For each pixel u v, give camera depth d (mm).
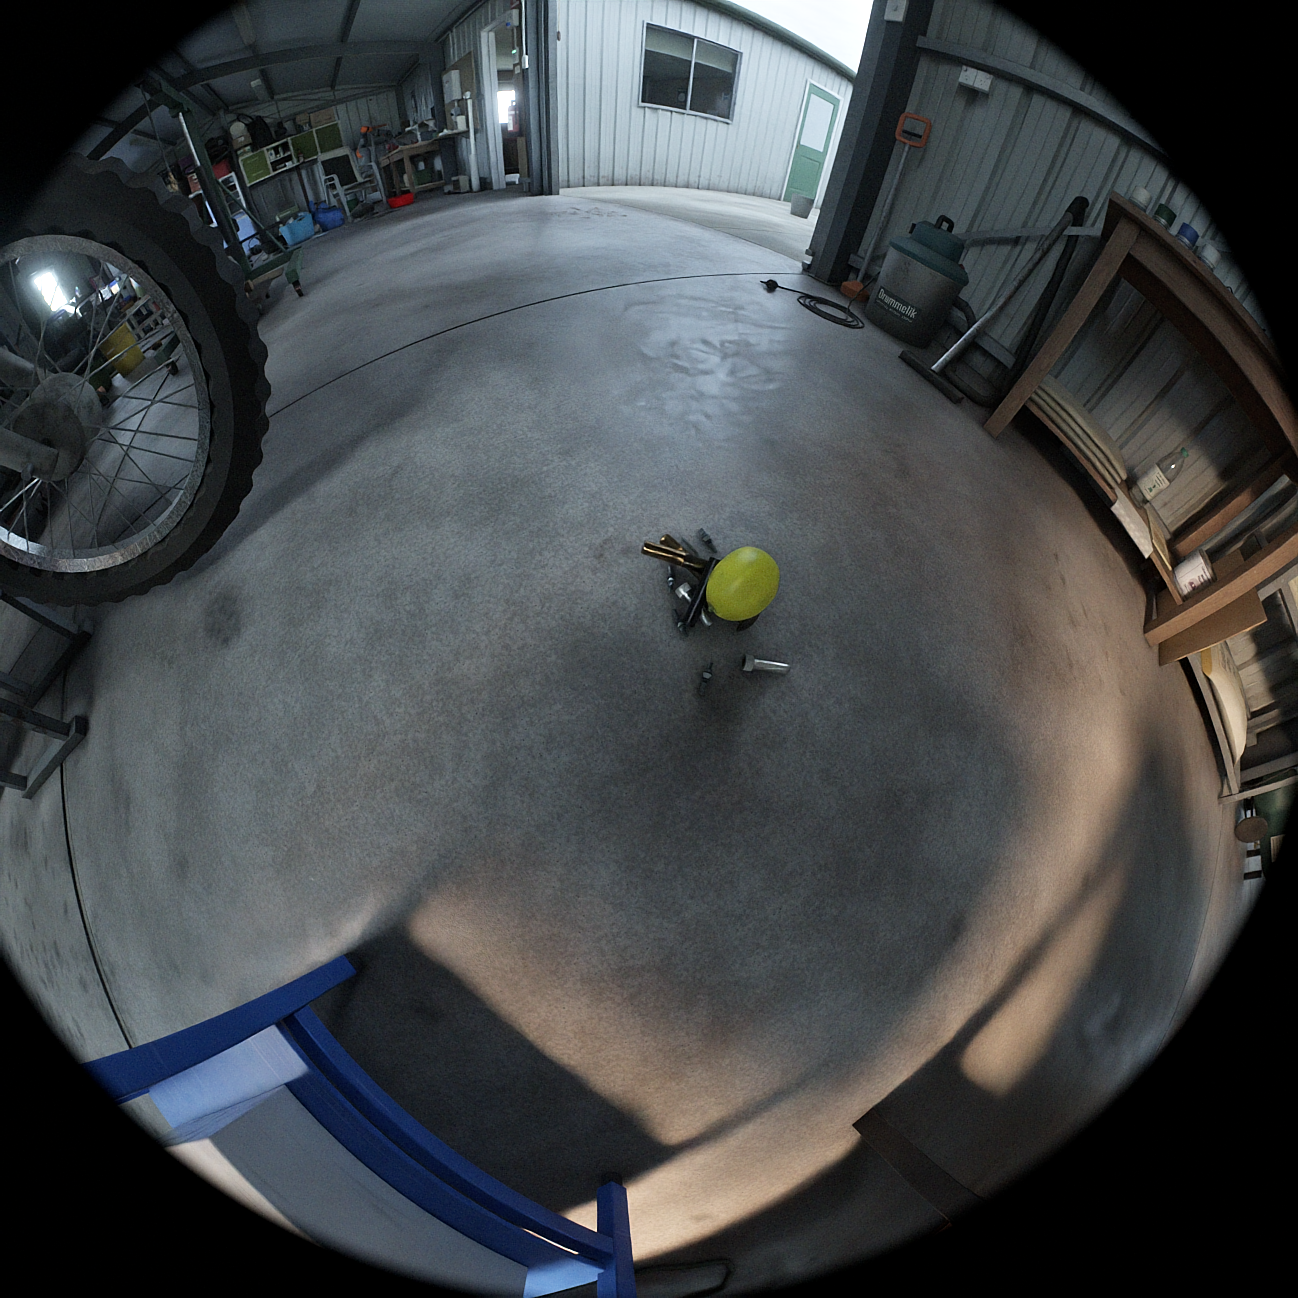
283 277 1552
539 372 706
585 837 350
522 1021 248
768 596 392
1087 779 339
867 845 340
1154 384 381
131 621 412
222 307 236
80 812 223
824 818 358
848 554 524
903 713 413
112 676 357
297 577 472
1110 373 530
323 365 774
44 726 203
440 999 251
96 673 351
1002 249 628
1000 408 707
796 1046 227
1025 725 396
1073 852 284
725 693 425
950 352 791
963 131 401
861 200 872
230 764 339
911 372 876
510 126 1821
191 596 447
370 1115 100
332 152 2103
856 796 368
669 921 310
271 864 292
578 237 1333
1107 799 312
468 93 1820
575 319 837
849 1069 198
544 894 320
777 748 396
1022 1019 164
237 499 432
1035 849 303
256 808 321
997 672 439
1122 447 603
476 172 2686
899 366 882
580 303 893
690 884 329
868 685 431
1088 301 321
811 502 567
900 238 763
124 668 369
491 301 911
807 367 787
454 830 344
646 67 3029
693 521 535
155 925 194
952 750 387
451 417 635
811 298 1079
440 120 2379
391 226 1991
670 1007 262
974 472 668
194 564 477
